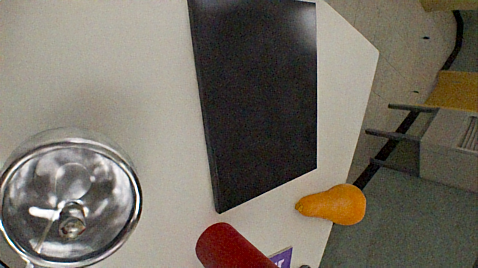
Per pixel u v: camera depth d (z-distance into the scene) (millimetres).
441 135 1524
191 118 238
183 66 223
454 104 2398
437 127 1599
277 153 303
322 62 333
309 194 377
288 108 298
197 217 265
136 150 213
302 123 318
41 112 166
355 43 371
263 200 320
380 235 1515
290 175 325
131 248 227
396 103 2181
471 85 2522
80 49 173
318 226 412
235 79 246
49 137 131
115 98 195
